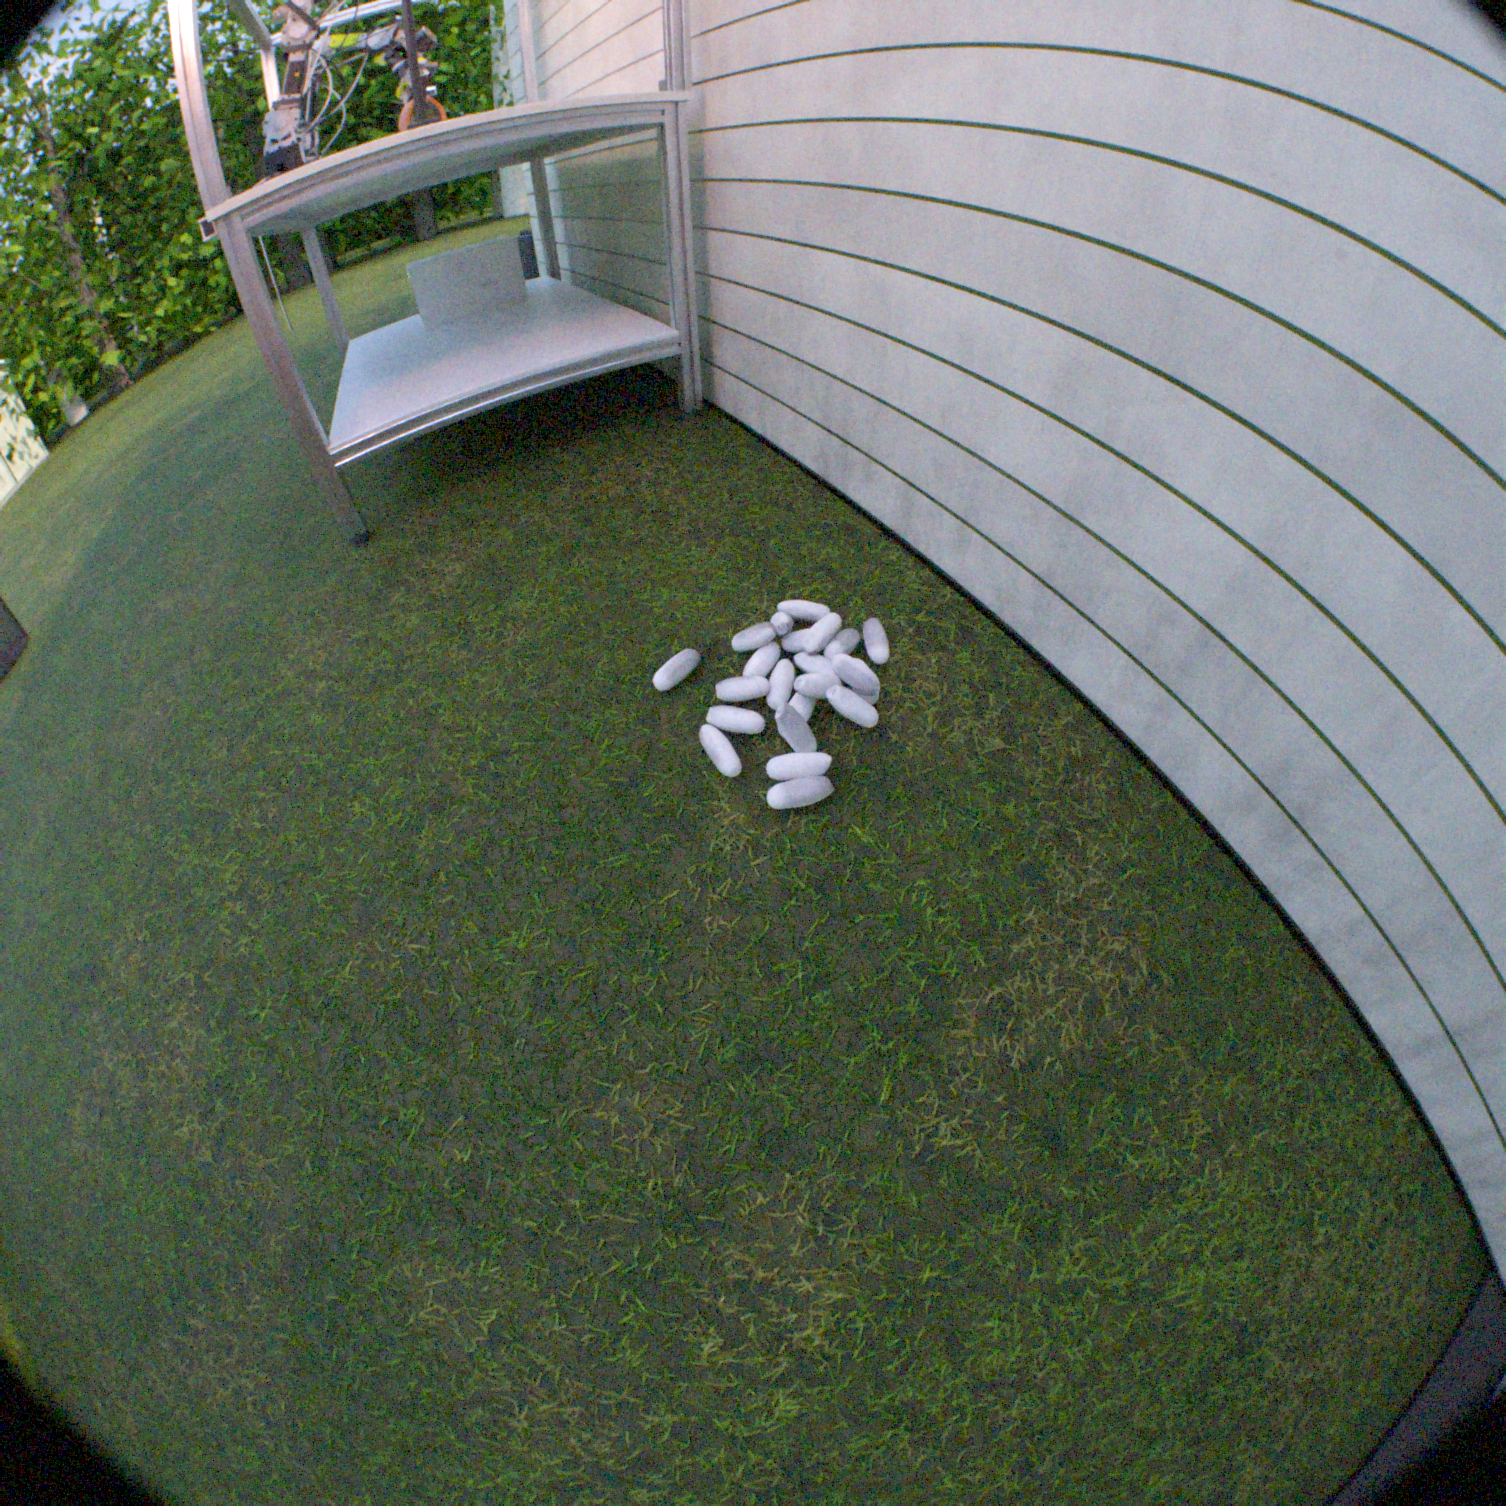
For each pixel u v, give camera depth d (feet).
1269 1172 1.202
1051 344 1.824
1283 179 0.737
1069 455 2.036
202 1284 0.779
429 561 3.258
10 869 1.663
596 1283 1.190
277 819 2.140
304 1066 1.506
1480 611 0.812
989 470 2.453
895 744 2.426
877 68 1.521
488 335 4.027
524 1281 1.165
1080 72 0.972
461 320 4.579
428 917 1.929
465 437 4.371
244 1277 0.887
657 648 2.762
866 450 3.151
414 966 1.807
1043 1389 0.870
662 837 2.167
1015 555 2.569
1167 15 0.583
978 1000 1.776
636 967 1.861
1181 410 1.516
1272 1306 0.825
